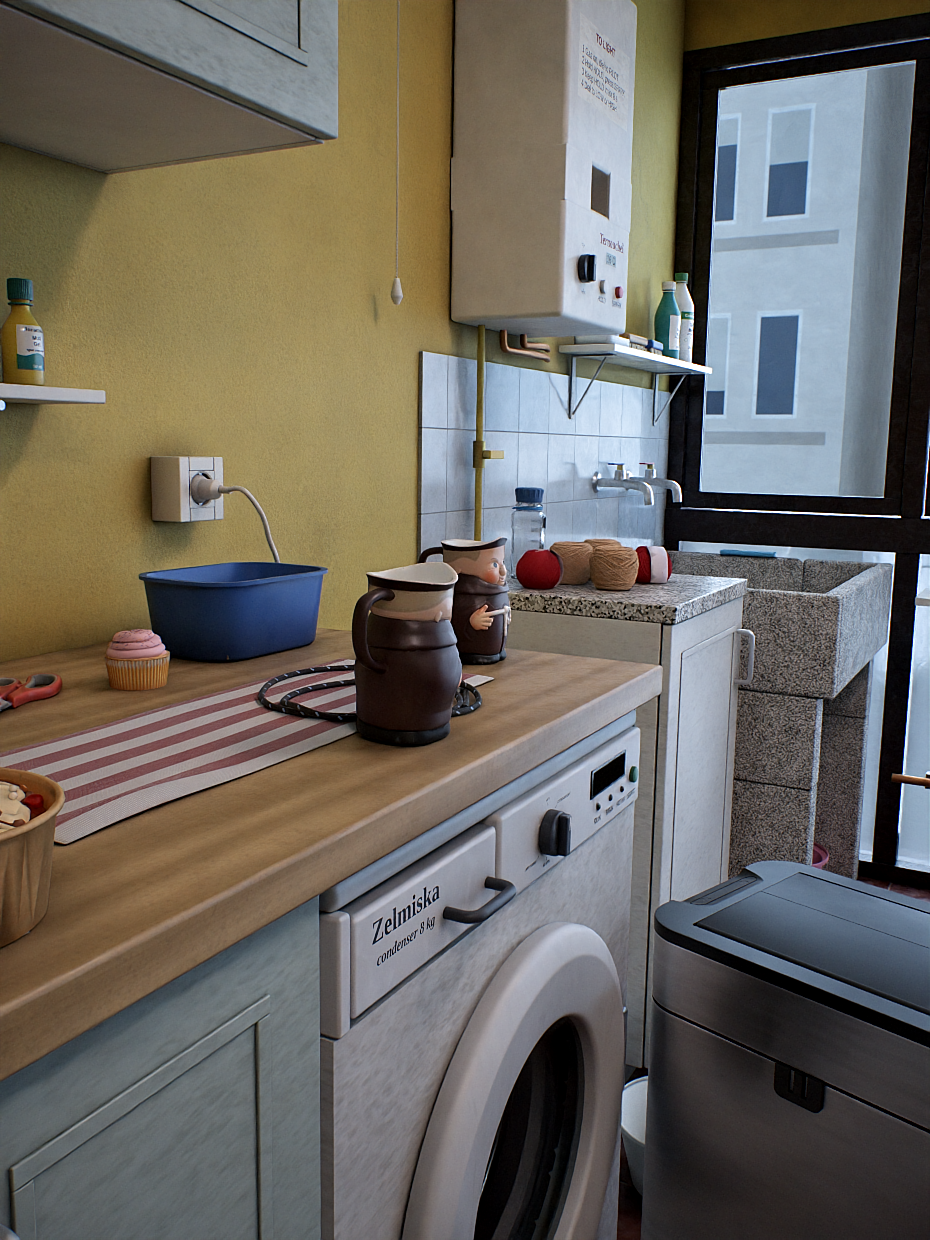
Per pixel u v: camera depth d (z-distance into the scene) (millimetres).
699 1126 1181
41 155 1178
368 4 1676
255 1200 666
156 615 1215
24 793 586
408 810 747
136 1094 563
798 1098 1083
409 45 1785
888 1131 1021
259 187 1492
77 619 1277
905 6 2689
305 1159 711
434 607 860
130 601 1348
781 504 3001
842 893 1274
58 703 999
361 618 829
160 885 591
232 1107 638
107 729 897
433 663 860
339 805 727
